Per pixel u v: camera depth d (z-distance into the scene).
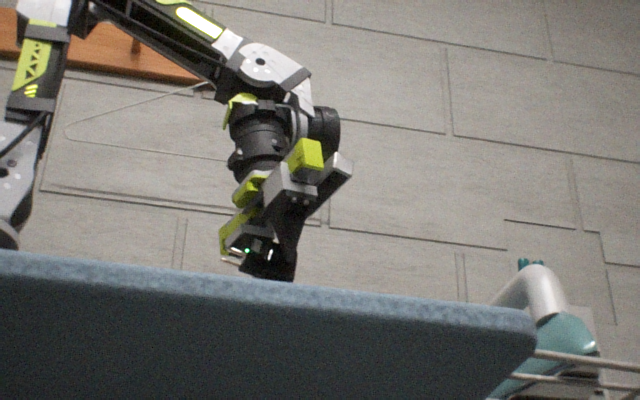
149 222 1.203
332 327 0.656
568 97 1.518
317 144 0.874
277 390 0.765
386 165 1.348
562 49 1.583
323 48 1.456
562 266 1.318
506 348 0.683
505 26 1.584
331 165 0.950
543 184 1.396
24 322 0.656
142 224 1.199
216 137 1.307
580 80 1.548
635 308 1.301
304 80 0.991
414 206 1.316
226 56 0.982
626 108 1.534
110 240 1.175
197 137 1.299
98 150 1.249
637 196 1.425
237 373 0.734
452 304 0.674
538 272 0.848
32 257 0.620
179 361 0.714
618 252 1.353
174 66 1.344
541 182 1.397
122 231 1.187
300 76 0.989
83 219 1.184
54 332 0.671
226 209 1.241
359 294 0.661
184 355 0.704
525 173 1.400
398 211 1.305
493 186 1.371
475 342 0.675
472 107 1.455
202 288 0.634
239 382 0.751
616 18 1.665
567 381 0.757
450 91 1.464
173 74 1.335
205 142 1.297
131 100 1.310
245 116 0.951
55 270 0.617
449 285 1.253
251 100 0.973
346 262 1.236
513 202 1.362
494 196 1.361
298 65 1.001
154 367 0.726
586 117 1.500
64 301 0.626
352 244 1.255
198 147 1.290
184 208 1.228
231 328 0.660
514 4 1.623
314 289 0.655
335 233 1.262
